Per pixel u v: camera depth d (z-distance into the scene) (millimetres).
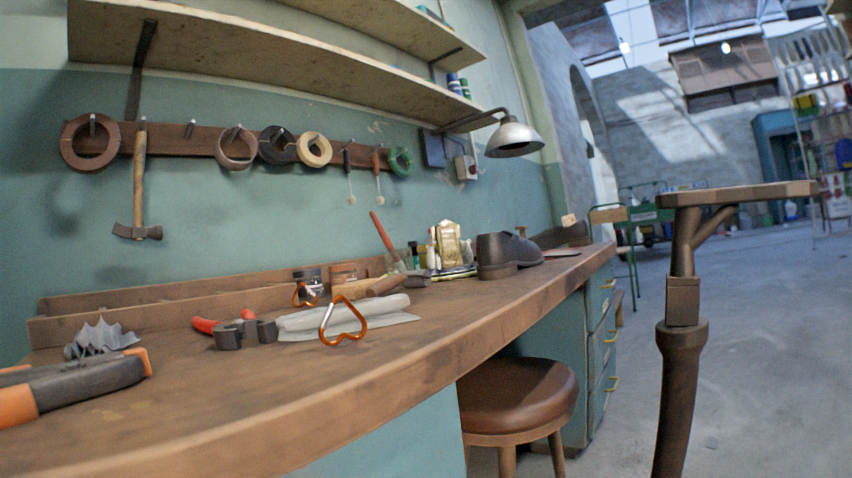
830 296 972
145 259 531
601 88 7207
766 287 1585
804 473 300
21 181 334
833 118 1552
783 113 3834
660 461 284
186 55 554
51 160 384
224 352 300
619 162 7151
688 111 5760
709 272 2573
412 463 262
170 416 146
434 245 759
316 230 860
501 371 700
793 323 965
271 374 229
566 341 821
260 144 691
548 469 782
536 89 2259
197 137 618
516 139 962
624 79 6778
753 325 1167
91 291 435
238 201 707
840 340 619
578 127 4266
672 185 6326
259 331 334
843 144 1447
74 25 321
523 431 500
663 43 6057
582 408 784
